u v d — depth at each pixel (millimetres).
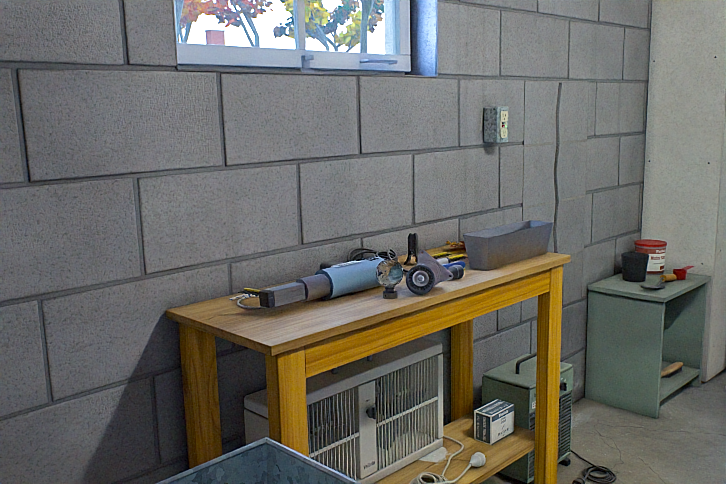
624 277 2786
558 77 2437
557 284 1901
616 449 2400
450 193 2091
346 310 1429
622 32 2718
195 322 1388
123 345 1417
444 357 2162
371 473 1771
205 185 1508
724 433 2498
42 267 1288
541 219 2459
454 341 2135
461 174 2118
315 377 1685
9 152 1227
